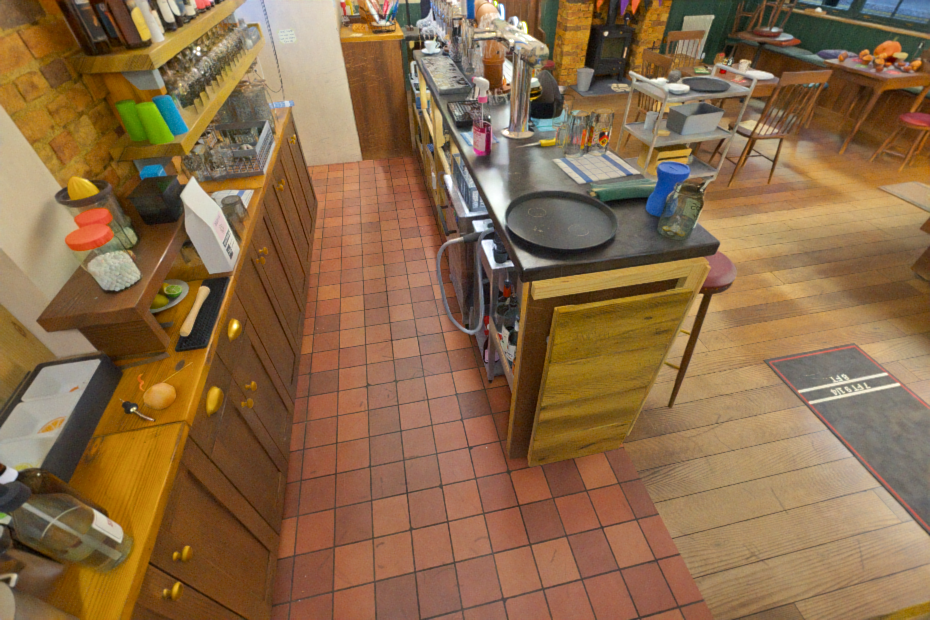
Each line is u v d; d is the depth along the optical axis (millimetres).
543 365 1456
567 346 1275
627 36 5846
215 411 1197
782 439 1950
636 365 1427
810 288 2743
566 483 1809
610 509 1727
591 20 5644
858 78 4020
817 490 1775
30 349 1108
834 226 3290
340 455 1917
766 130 3491
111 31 1332
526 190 1475
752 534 1651
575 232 1265
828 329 2468
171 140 1419
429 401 2128
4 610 587
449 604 1492
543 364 1452
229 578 1168
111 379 1091
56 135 1183
